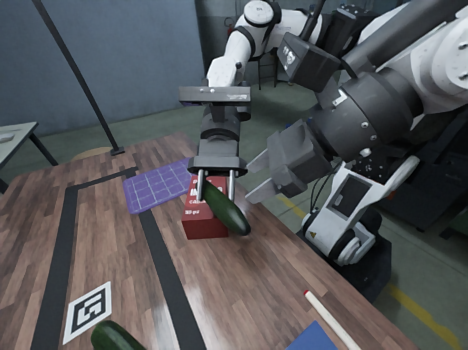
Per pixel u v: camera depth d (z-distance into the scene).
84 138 3.046
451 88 0.152
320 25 0.528
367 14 0.505
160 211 0.580
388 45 0.183
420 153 1.152
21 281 0.435
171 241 0.490
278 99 4.275
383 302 1.007
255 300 0.369
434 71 0.153
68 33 2.814
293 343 0.258
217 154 0.371
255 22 0.482
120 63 3.251
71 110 3.218
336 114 0.201
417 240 1.282
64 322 0.365
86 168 0.813
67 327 0.358
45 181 0.750
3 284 0.434
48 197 0.668
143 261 0.449
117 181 0.722
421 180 1.195
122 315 0.364
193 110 3.948
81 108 3.270
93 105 0.779
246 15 0.483
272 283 0.393
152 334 0.338
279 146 0.264
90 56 3.029
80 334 0.348
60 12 2.699
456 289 1.053
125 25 3.067
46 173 0.797
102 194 0.663
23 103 2.921
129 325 0.351
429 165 1.138
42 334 0.355
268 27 0.501
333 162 1.934
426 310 0.980
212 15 4.353
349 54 0.202
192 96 0.313
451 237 1.294
